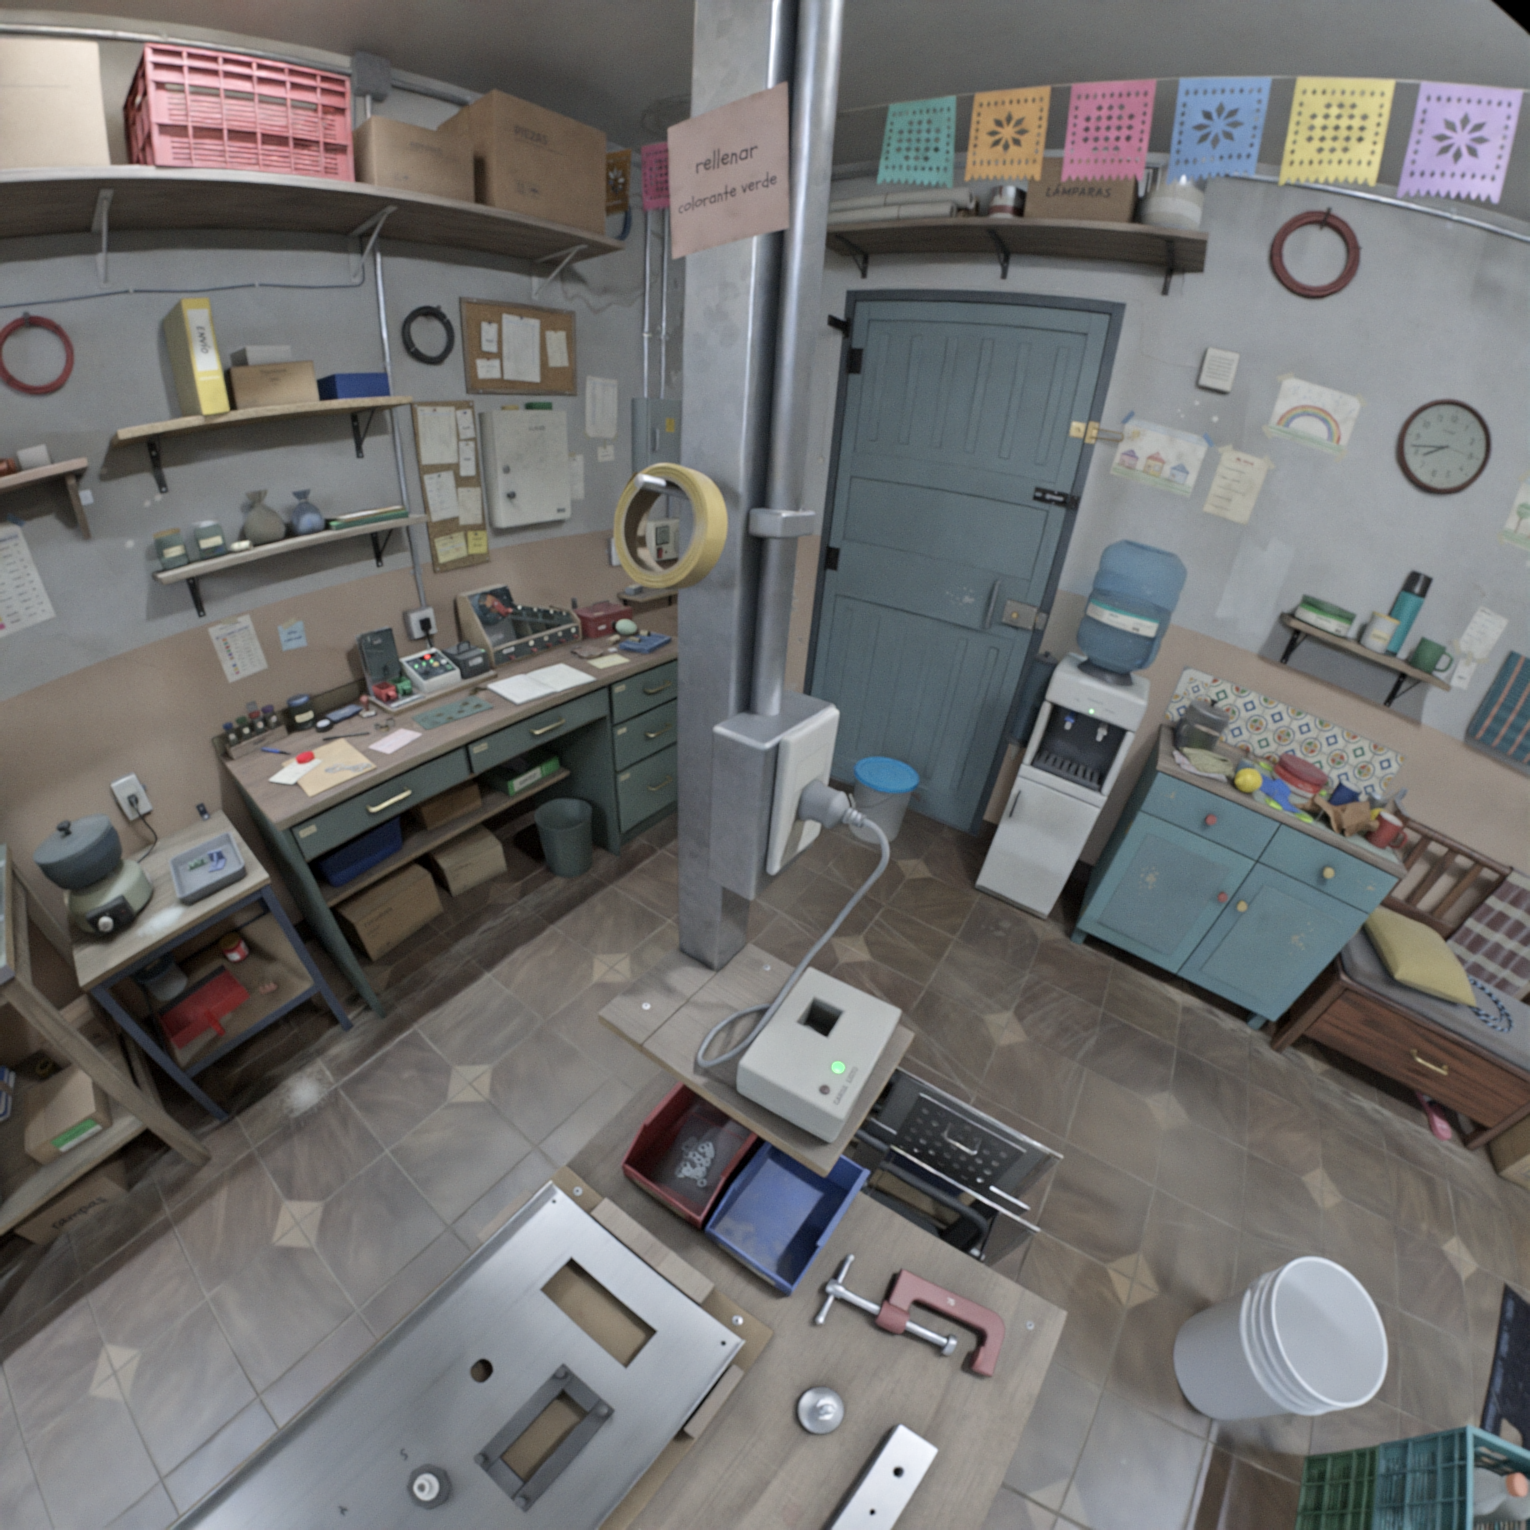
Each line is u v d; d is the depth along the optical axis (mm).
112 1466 639
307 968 1419
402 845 1809
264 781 1269
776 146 184
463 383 1457
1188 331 1189
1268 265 956
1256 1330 781
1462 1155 1249
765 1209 574
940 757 2522
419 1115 1426
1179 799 1565
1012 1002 1838
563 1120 1461
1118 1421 891
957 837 2570
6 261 495
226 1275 1017
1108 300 1265
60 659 958
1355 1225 1149
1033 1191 1336
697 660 389
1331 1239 1132
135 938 1034
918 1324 473
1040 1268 1179
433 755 1423
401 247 1094
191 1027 1266
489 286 1336
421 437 1443
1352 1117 1423
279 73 527
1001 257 1354
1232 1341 829
